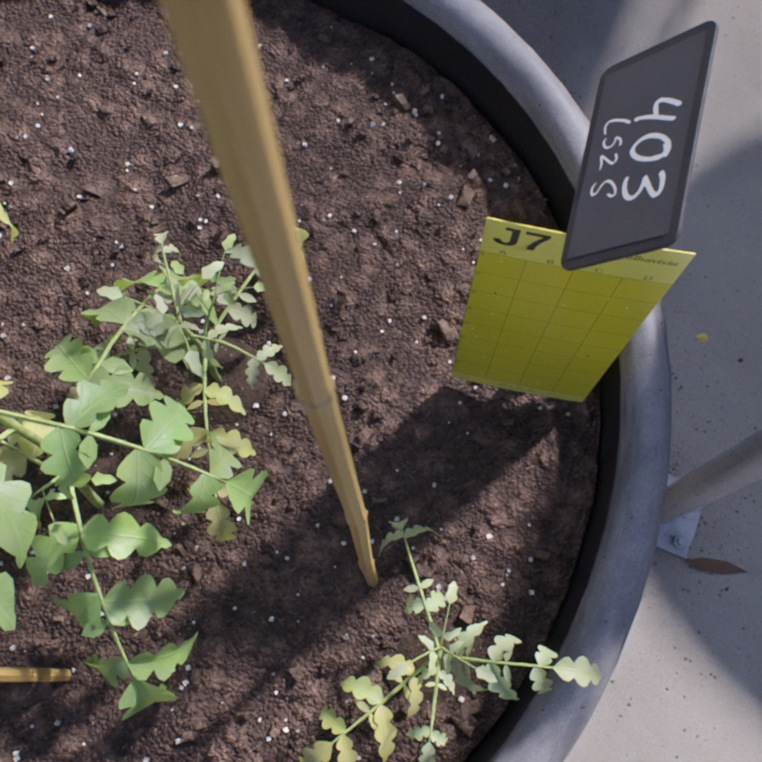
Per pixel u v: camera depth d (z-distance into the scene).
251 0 0.778
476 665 0.615
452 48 0.726
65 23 0.775
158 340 0.562
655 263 0.437
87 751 0.605
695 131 0.345
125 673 0.545
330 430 0.209
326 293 0.693
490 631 0.622
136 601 0.539
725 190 1.076
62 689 0.617
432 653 0.526
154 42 0.764
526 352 0.584
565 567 0.639
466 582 0.629
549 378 0.623
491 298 0.515
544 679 0.512
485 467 0.658
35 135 0.734
